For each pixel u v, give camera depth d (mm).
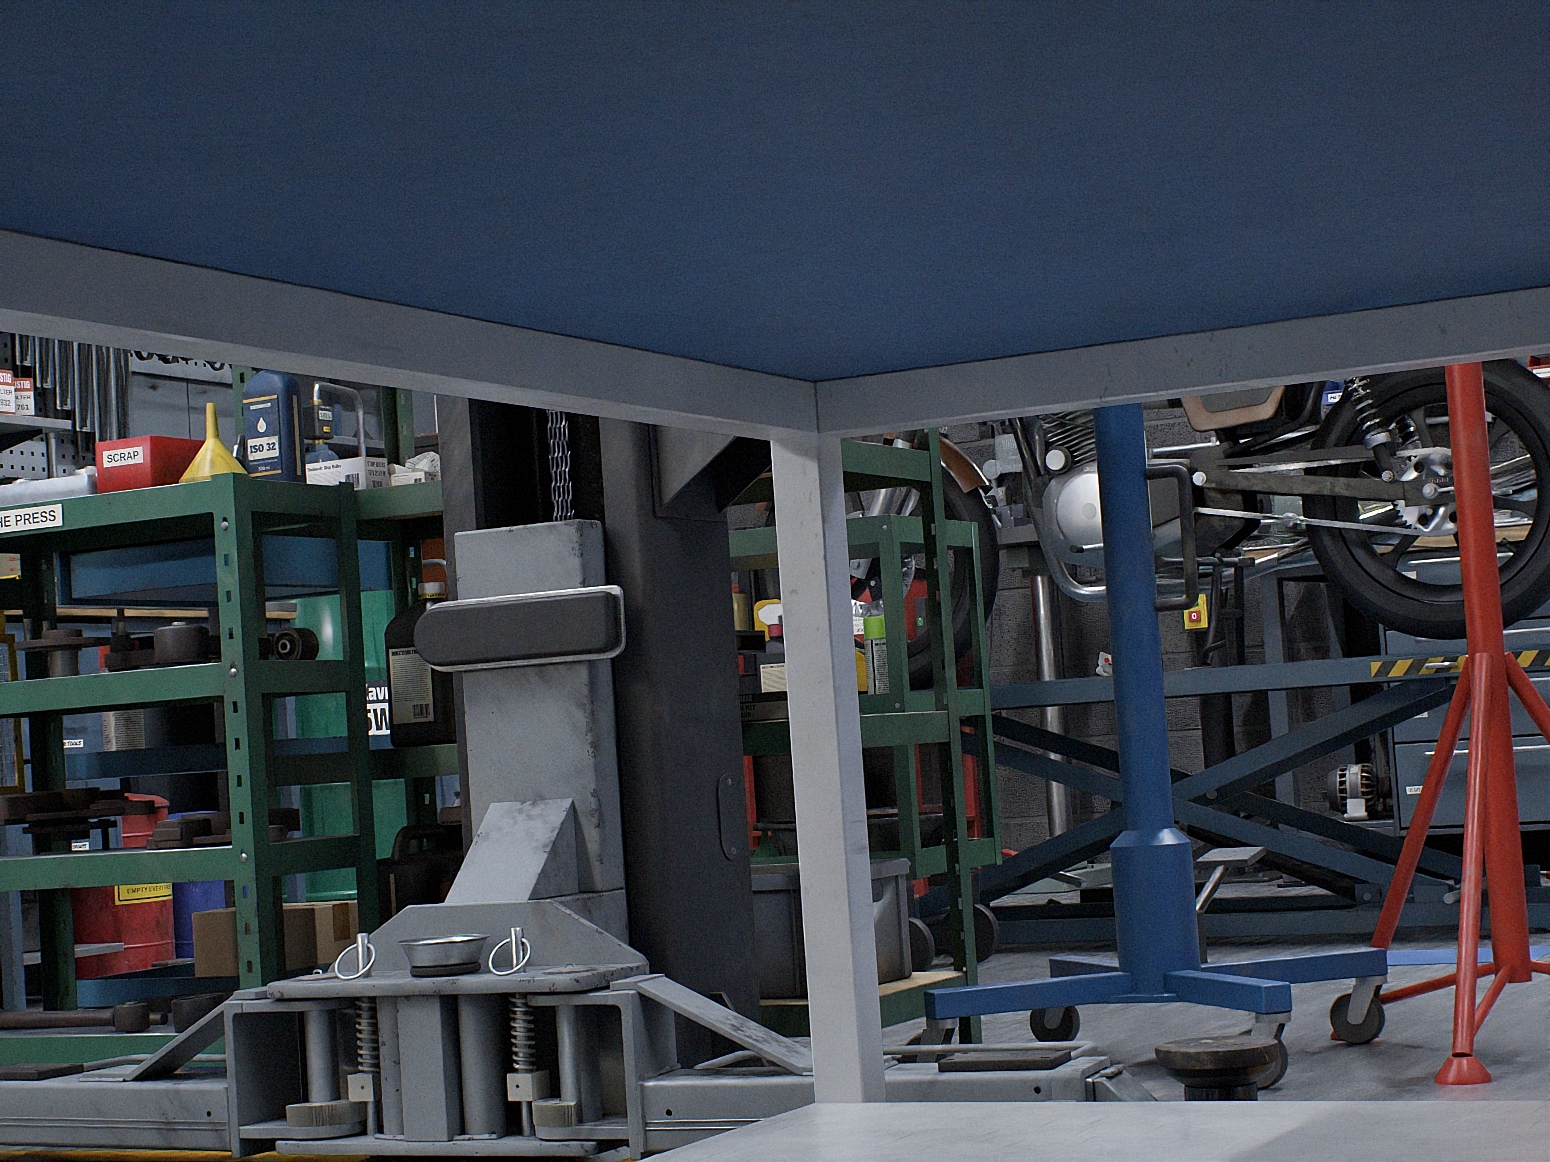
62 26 896
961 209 1314
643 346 1688
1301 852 5737
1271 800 6184
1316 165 1267
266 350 1366
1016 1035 4355
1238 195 1327
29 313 1217
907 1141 1684
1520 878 3767
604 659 3517
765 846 5878
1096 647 8504
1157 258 1493
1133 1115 1730
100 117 1021
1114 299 1628
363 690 4095
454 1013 3270
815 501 1903
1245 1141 1596
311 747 4484
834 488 1920
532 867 3414
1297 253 1508
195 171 1121
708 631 3640
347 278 1387
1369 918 5614
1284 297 1666
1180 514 3847
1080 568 8532
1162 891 3806
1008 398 1842
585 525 3504
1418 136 1217
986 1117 1765
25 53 926
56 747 4359
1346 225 1431
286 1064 3450
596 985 3178
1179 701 8382
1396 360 1728
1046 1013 4147
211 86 986
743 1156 1668
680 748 3549
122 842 6492
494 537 3544
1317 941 5722
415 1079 3258
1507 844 3763
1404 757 7378
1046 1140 1650
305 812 7195
